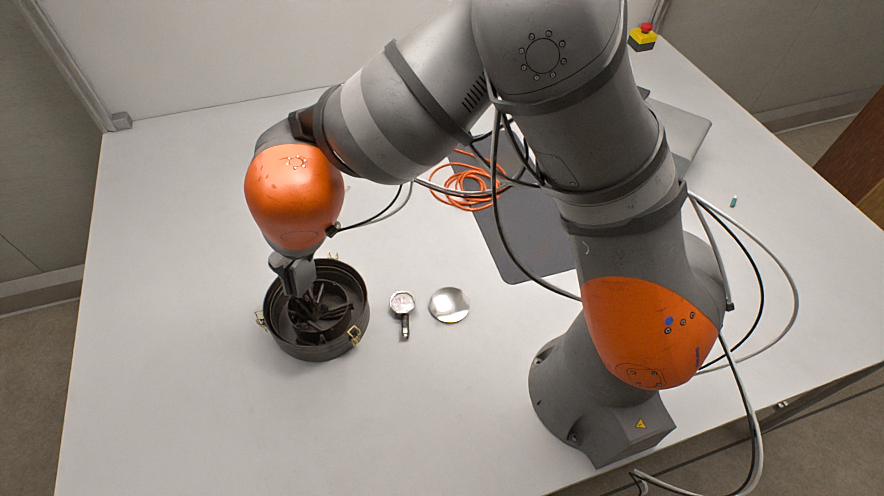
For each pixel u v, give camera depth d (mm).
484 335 1025
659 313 547
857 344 1030
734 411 937
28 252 1874
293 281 888
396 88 481
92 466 853
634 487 1665
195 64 1367
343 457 871
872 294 1109
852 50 2564
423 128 490
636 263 535
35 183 1665
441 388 953
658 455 1731
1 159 1564
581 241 563
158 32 1272
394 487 842
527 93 394
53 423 1755
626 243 528
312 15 1369
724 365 703
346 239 1175
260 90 1491
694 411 935
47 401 1803
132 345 995
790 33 2307
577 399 821
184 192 1259
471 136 563
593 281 576
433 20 499
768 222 1238
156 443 879
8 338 1954
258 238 1172
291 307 1023
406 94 479
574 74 375
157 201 1238
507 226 1208
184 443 880
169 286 1083
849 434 1790
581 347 789
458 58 492
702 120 1255
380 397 939
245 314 1044
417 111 482
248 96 1493
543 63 371
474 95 510
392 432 899
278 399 933
